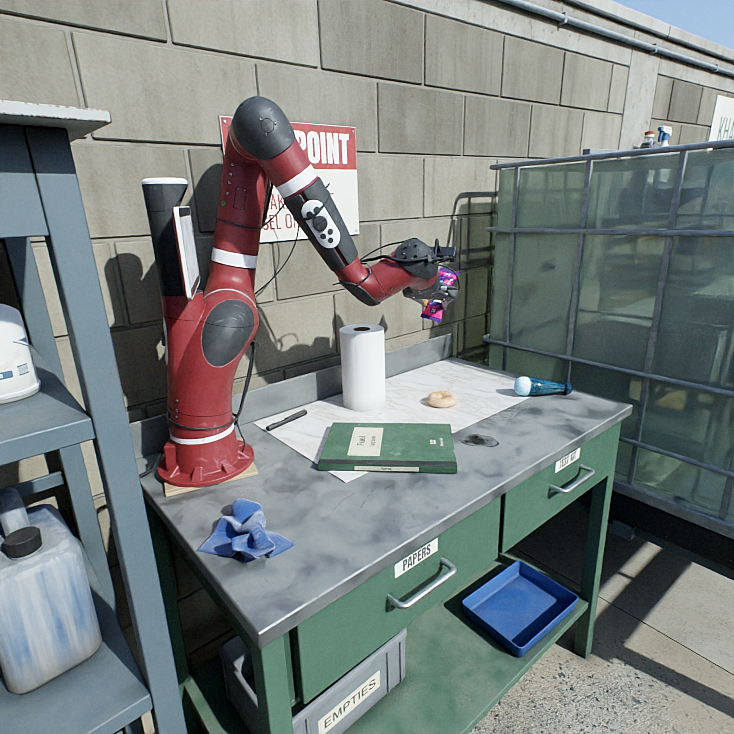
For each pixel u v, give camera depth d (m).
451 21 1.601
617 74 2.288
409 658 1.426
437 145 1.682
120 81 1.063
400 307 1.741
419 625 1.533
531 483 1.134
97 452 0.657
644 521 1.560
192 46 1.139
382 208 1.591
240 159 1.119
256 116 0.945
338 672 0.840
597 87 2.208
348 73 1.410
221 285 1.147
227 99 1.209
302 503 0.990
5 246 0.922
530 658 1.416
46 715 0.750
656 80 2.523
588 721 1.476
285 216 1.370
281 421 1.325
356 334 1.339
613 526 1.638
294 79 1.308
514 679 1.361
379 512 0.953
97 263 1.109
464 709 1.284
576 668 1.635
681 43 2.582
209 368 1.000
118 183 1.102
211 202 1.239
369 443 1.180
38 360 0.875
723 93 3.077
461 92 1.705
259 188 1.153
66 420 0.622
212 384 1.015
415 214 1.688
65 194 0.557
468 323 2.007
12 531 0.783
